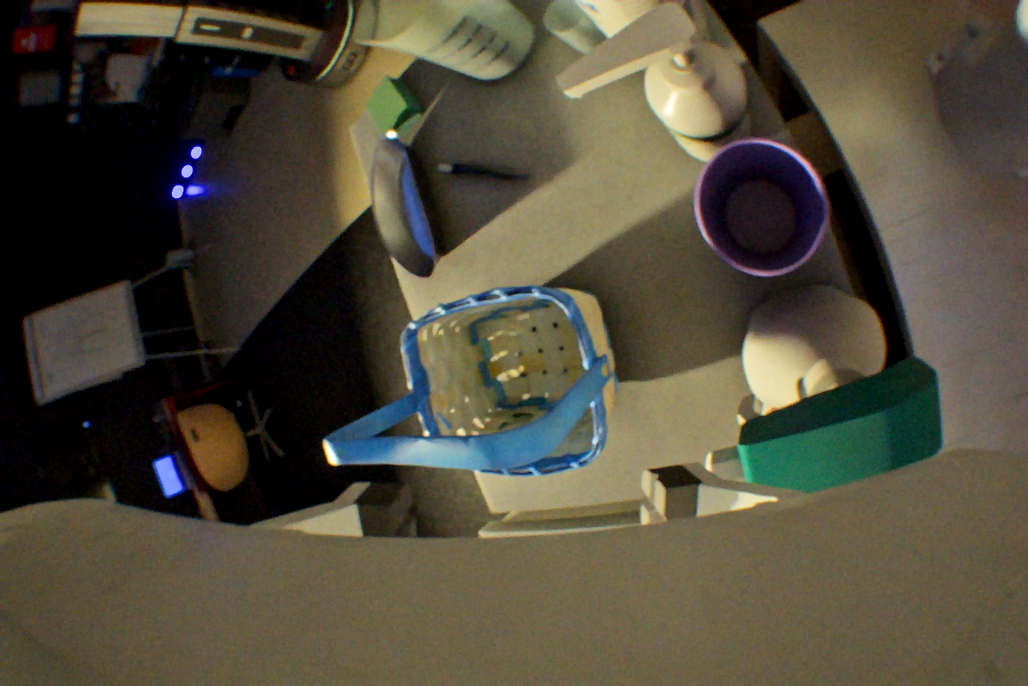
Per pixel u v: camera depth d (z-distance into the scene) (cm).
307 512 7.8
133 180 289.6
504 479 52.9
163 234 315.8
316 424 252.7
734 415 34.9
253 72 206.9
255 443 339.0
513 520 55.5
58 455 206.5
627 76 31.8
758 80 25.6
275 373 272.3
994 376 26.1
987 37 11.3
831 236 26.2
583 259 39.7
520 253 43.4
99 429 251.6
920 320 31.9
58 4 44.5
